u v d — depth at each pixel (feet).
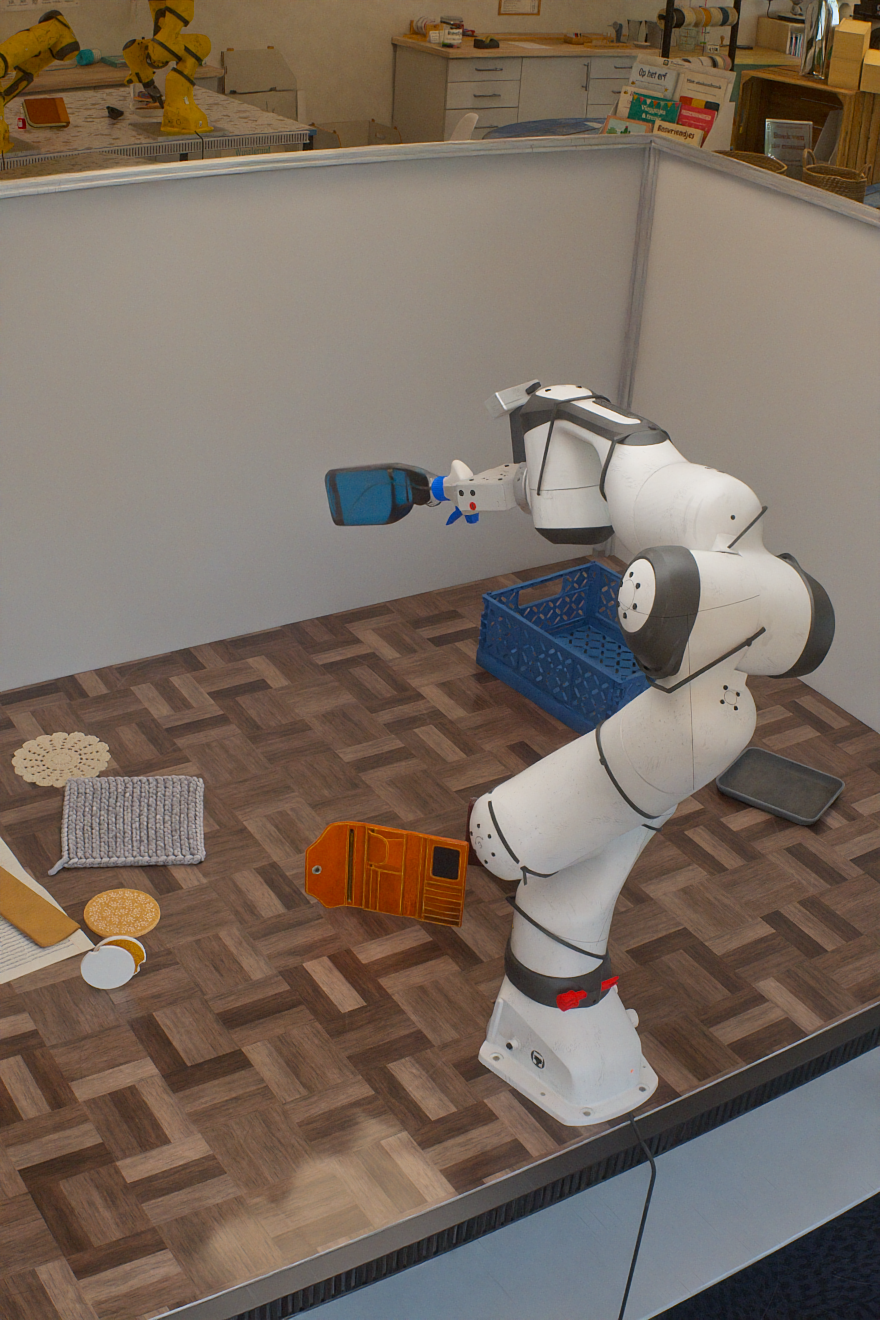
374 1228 5.271
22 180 6.943
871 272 7.660
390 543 9.129
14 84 19.028
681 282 8.911
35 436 7.612
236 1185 5.396
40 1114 5.605
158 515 8.207
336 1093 5.838
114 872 6.912
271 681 8.433
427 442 8.942
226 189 7.555
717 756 4.854
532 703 8.410
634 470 5.292
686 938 6.774
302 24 26.910
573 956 5.762
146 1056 5.928
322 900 6.773
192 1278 5.011
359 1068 5.965
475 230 8.454
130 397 7.803
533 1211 5.560
